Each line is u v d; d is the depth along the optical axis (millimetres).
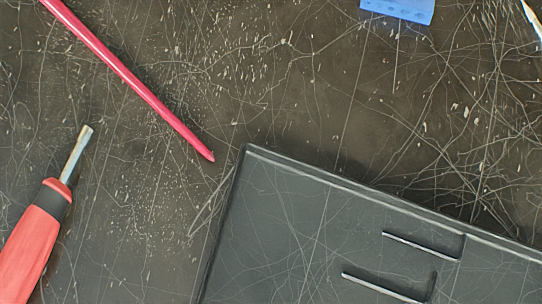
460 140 831
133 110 837
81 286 798
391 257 802
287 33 856
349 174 823
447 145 830
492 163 826
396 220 810
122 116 836
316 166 808
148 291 797
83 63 848
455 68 848
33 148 829
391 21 859
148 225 811
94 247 807
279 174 820
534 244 808
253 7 862
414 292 794
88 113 837
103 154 827
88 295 796
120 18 859
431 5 841
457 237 806
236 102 839
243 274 798
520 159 826
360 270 799
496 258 801
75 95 841
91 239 808
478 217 813
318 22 859
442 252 803
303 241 805
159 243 808
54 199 791
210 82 844
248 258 801
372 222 809
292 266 800
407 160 826
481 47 853
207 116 836
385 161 826
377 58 850
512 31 857
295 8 862
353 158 827
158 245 807
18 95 841
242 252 803
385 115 836
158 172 823
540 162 826
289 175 819
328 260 801
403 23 858
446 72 847
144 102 839
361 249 803
